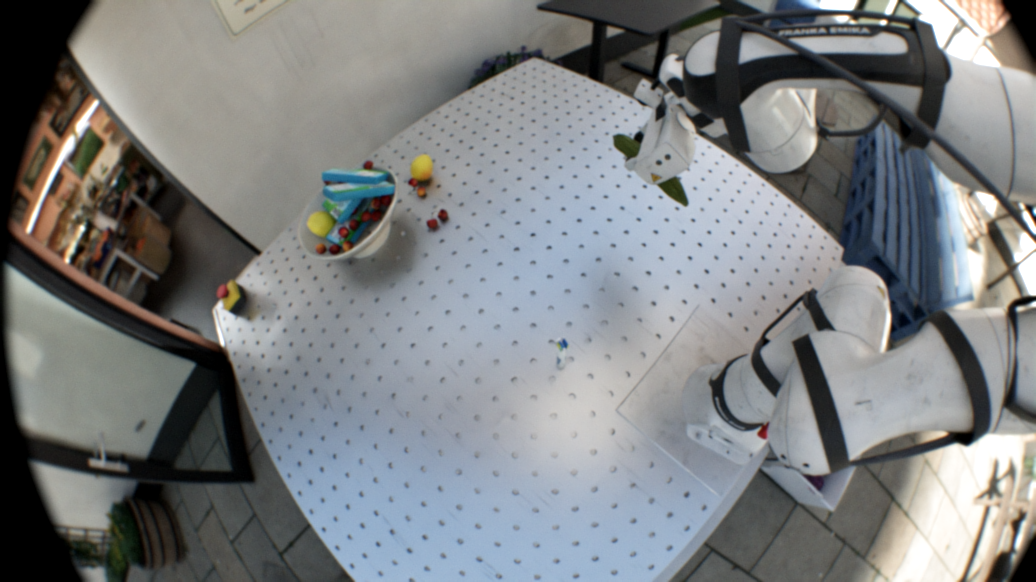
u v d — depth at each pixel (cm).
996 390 6.4
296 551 106.7
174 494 105.1
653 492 51.0
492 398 59.0
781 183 191.8
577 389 59.3
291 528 112.2
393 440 55.8
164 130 54.5
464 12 131.0
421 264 70.7
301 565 103.4
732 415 42.1
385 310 66.6
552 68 103.4
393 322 65.5
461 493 52.0
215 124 75.0
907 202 143.4
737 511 115.7
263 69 78.3
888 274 132.3
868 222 142.8
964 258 82.5
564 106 91.9
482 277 68.9
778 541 105.5
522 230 73.3
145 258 155.3
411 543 47.5
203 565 86.1
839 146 216.9
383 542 47.2
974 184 8.2
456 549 47.4
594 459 54.1
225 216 103.9
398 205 78.1
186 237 201.5
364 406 58.4
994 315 8.0
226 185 96.2
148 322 88.4
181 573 74.8
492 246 71.8
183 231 206.2
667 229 72.5
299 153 121.1
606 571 45.2
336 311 66.9
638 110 91.0
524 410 58.1
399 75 135.4
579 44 213.2
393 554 46.3
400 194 79.6
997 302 138.2
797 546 102.1
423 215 76.2
